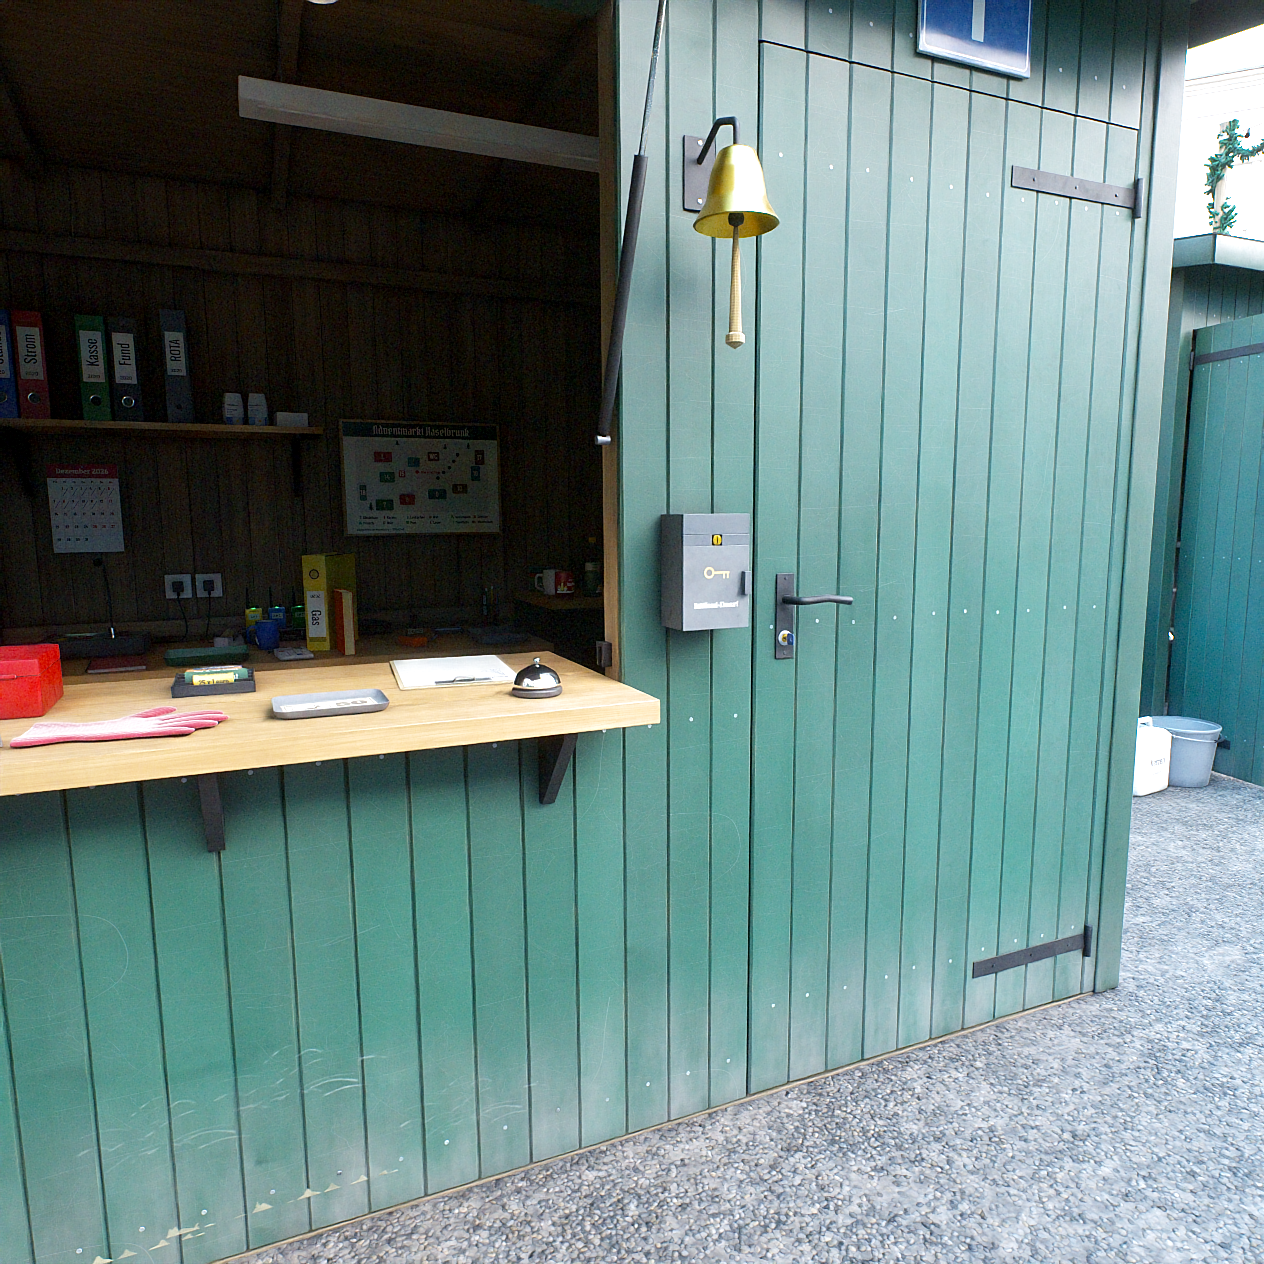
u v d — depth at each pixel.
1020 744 2.027
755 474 1.667
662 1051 1.739
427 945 1.520
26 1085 1.300
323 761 1.413
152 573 3.203
